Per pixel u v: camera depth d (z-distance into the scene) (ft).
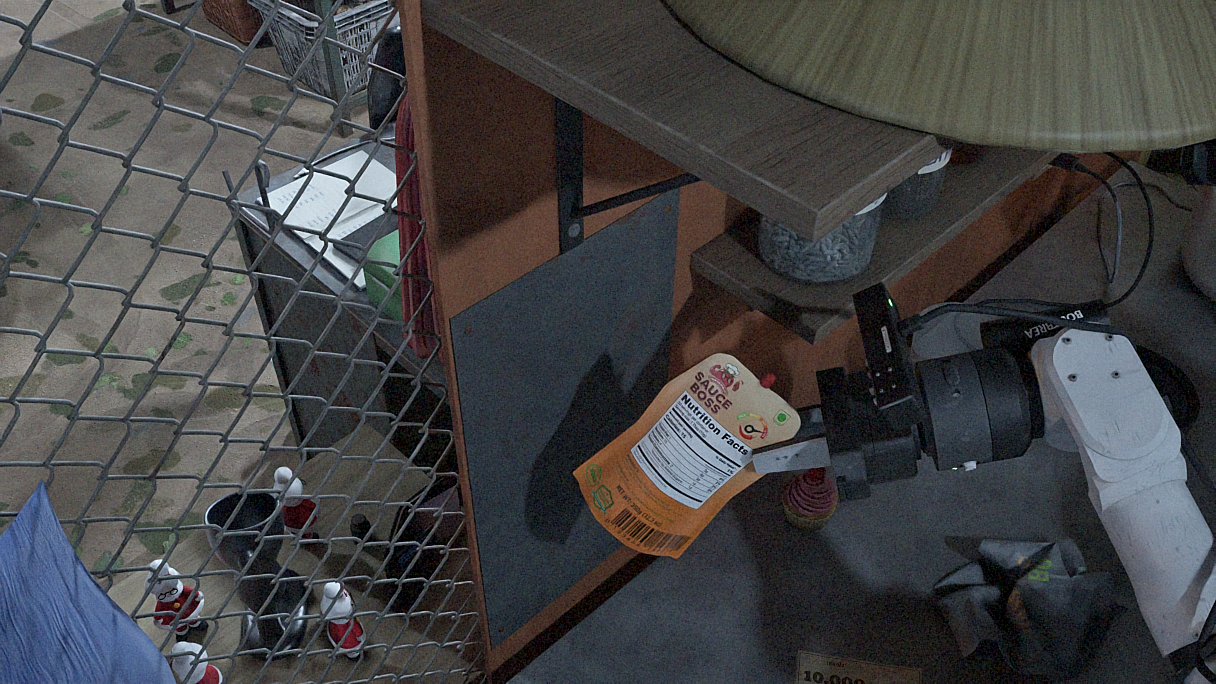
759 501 4.292
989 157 3.770
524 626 3.891
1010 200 5.295
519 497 3.388
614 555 4.123
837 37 1.841
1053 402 2.638
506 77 2.421
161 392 8.196
